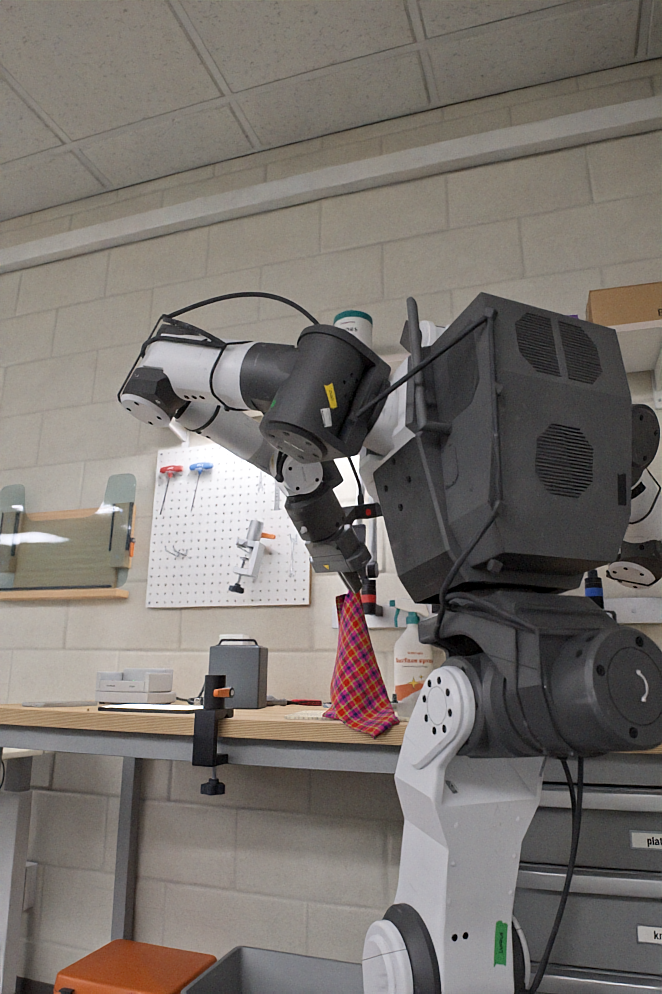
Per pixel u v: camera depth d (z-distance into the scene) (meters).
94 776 1.850
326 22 1.761
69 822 1.840
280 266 2.081
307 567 1.775
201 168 2.299
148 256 2.273
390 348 1.885
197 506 1.931
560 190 1.838
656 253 1.706
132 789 1.744
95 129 2.128
